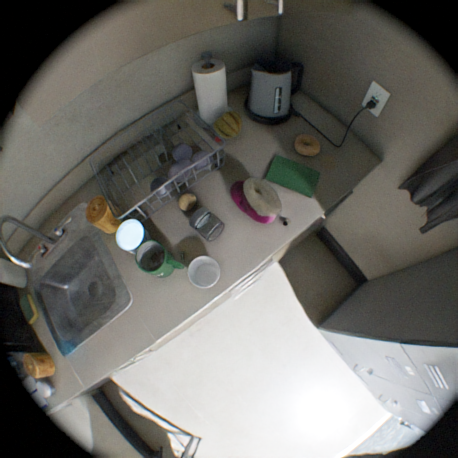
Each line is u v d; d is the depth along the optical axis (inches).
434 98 16.02
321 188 27.96
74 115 19.51
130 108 24.99
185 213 26.84
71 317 26.71
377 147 29.09
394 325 24.79
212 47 24.23
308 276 60.12
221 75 23.06
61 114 17.93
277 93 26.10
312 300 58.25
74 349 21.34
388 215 35.69
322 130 30.94
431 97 16.30
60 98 8.69
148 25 8.60
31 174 19.95
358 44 19.02
